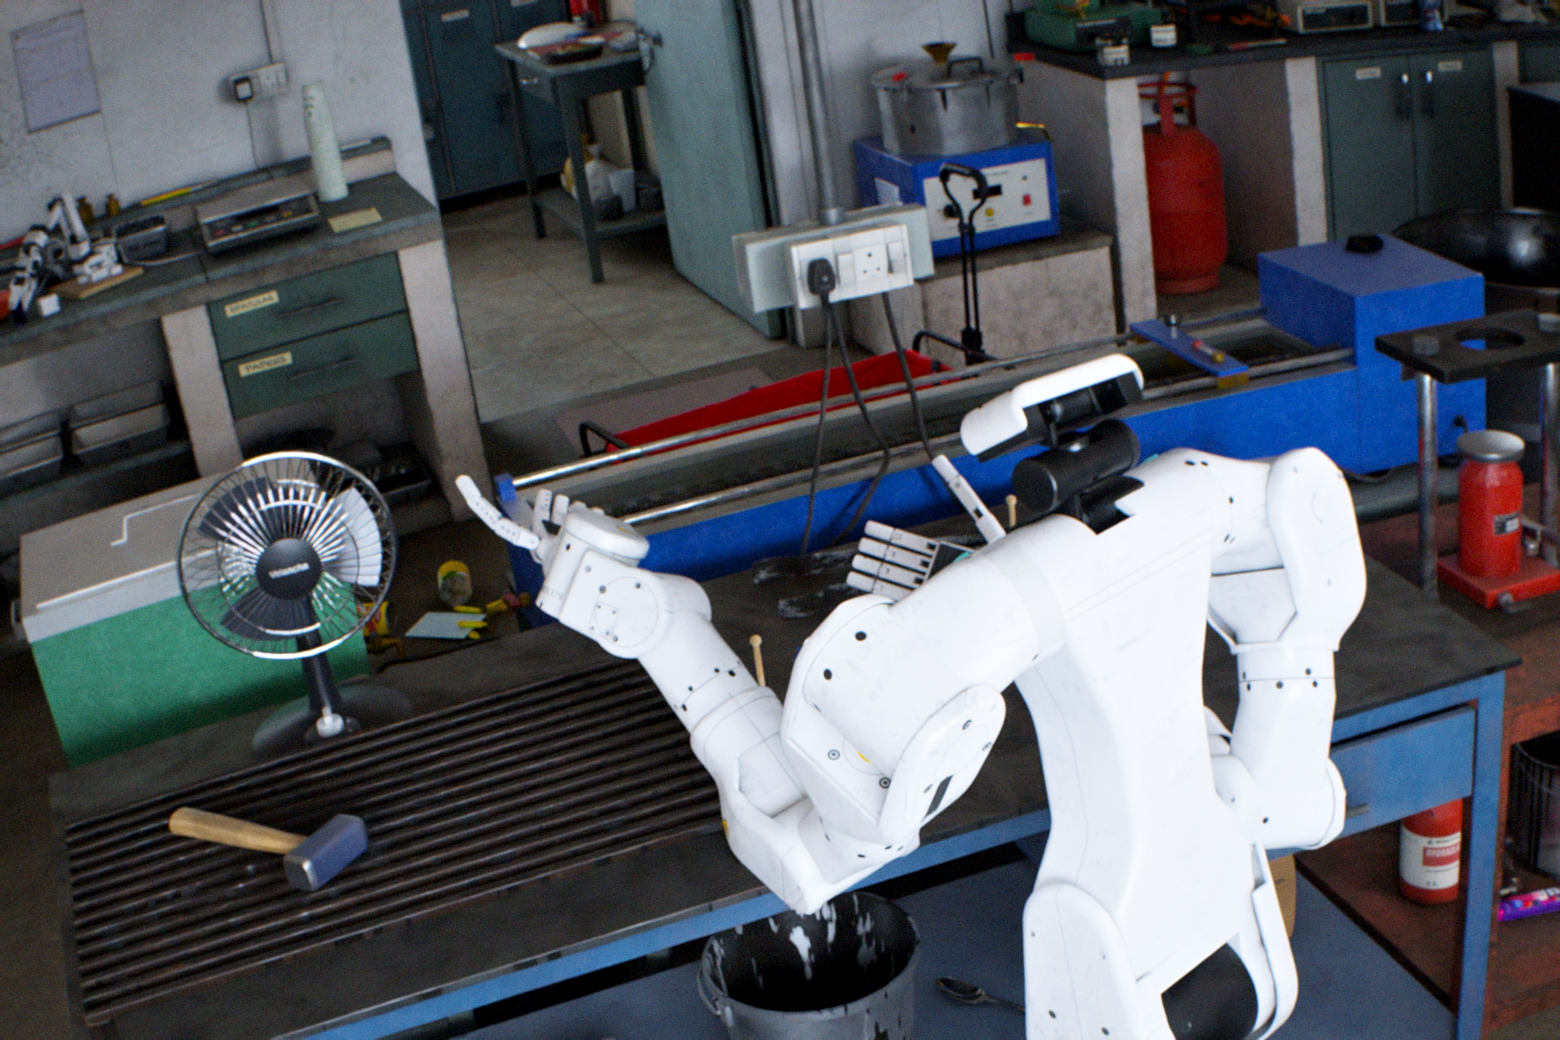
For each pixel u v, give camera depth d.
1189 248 5.761
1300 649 1.788
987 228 5.401
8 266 4.926
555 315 6.676
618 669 2.474
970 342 4.213
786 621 2.660
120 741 2.848
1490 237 3.754
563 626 2.736
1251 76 5.591
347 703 2.549
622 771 2.274
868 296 5.789
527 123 8.085
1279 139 5.589
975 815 2.215
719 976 2.699
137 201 5.089
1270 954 1.870
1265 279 3.355
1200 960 1.832
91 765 2.601
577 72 6.656
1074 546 1.611
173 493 3.004
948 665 1.560
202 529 2.354
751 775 1.859
